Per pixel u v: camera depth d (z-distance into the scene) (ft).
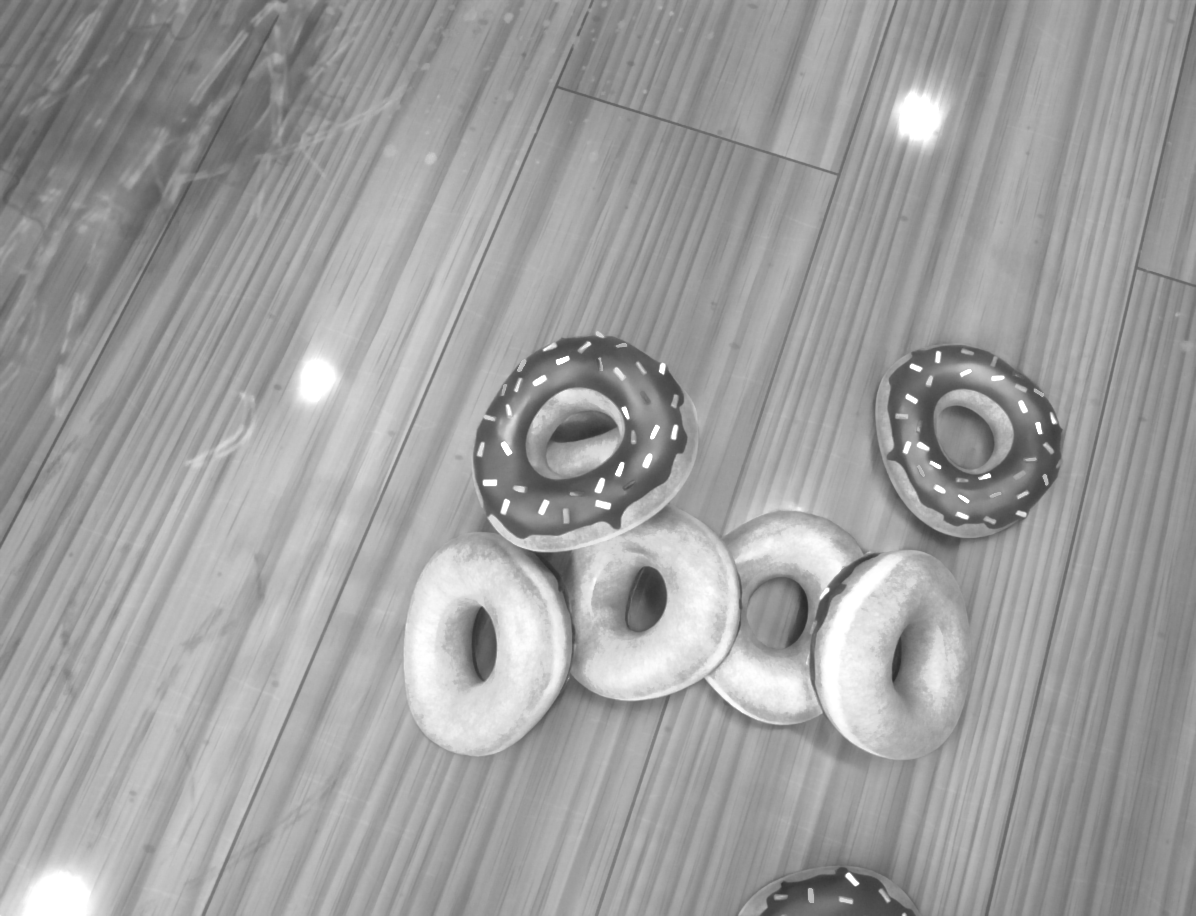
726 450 1.808
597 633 1.573
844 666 1.440
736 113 1.995
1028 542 1.770
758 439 1.815
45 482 1.778
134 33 2.028
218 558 1.745
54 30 2.028
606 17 2.051
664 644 1.479
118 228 1.912
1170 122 2.001
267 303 1.874
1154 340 1.875
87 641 1.705
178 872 1.609
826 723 1.683
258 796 1.642
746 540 1.639
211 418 1.813
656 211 1.935
